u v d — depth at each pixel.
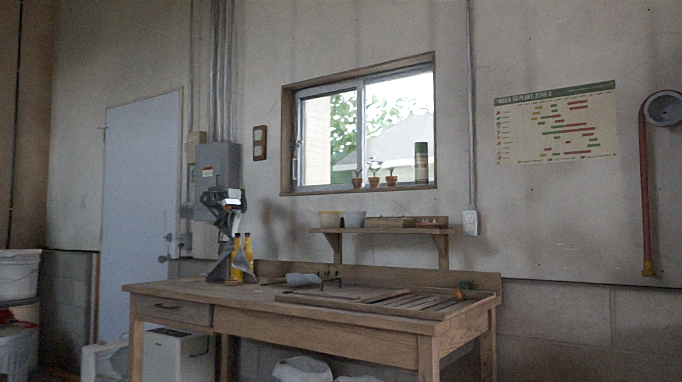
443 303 1.560
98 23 3.735
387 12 2.192
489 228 1.864
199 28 2.993
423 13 2.085
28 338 3.178
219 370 2.567
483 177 1.889
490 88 1.893
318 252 2.347
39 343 3.797
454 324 1.315
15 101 3.886
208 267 2.671
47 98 4.108
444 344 1.333
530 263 1.768
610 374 1.516
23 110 3.949
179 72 3.088
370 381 1.897
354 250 2.225
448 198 1.969
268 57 2.625
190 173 2.964
